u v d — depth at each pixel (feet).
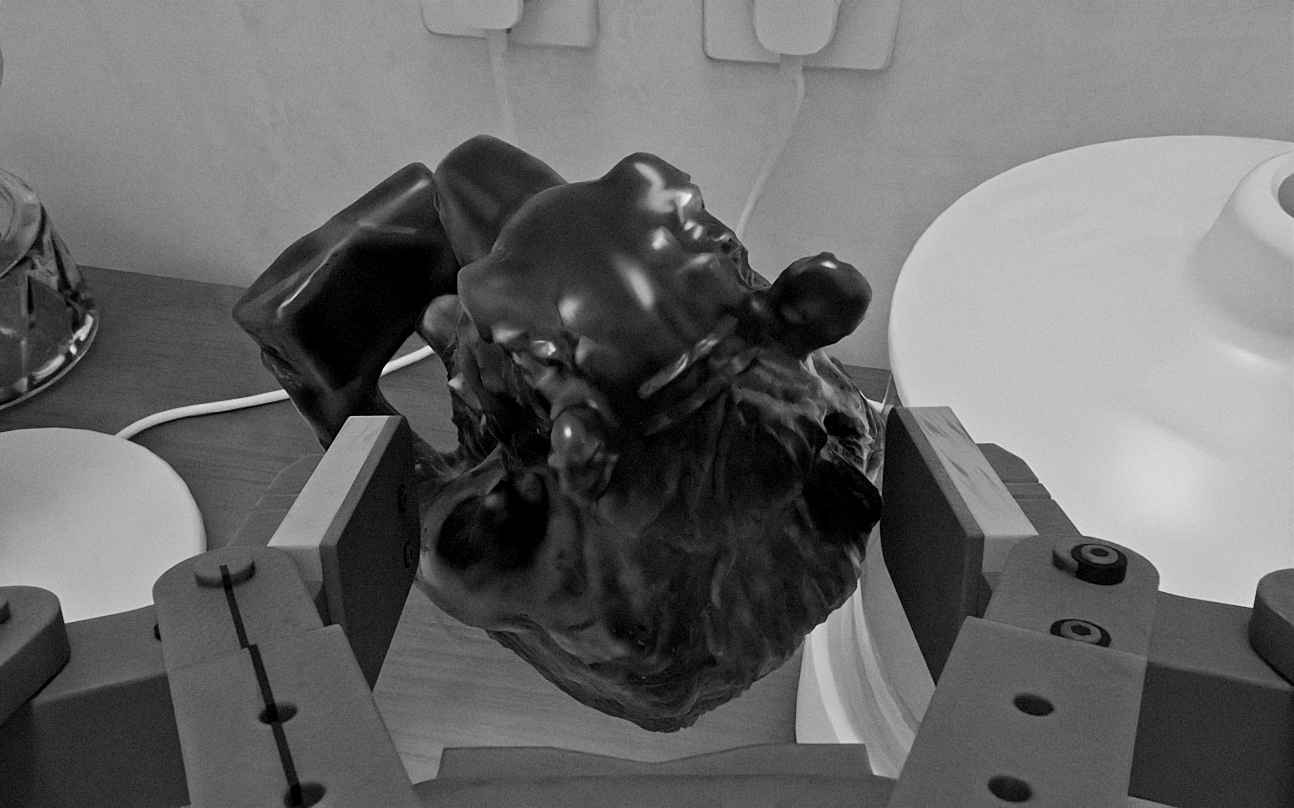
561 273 0.357
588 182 0.381
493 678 1.609
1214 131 1.647
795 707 1.566
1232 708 0.323
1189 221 0.926
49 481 1.753
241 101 1.961
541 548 0.448
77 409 1.978
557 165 1.914
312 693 0.263
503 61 1.790
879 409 1.906
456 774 0.271
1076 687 0.260
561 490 0.338
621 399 0.350
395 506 0.456
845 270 0.344
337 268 0.599
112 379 2.023
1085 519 0.790
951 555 0.386
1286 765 0.324
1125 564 0.332
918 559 0.433
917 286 0.958
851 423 0.475
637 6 1.675
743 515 0.387
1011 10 1.573
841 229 1.890
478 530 0.465
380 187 0.614
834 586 0.475
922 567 0.427
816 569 0.458
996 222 0.988
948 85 1.668
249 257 2.239
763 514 0.394
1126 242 0.919
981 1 1.572
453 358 0.554
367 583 0.410
